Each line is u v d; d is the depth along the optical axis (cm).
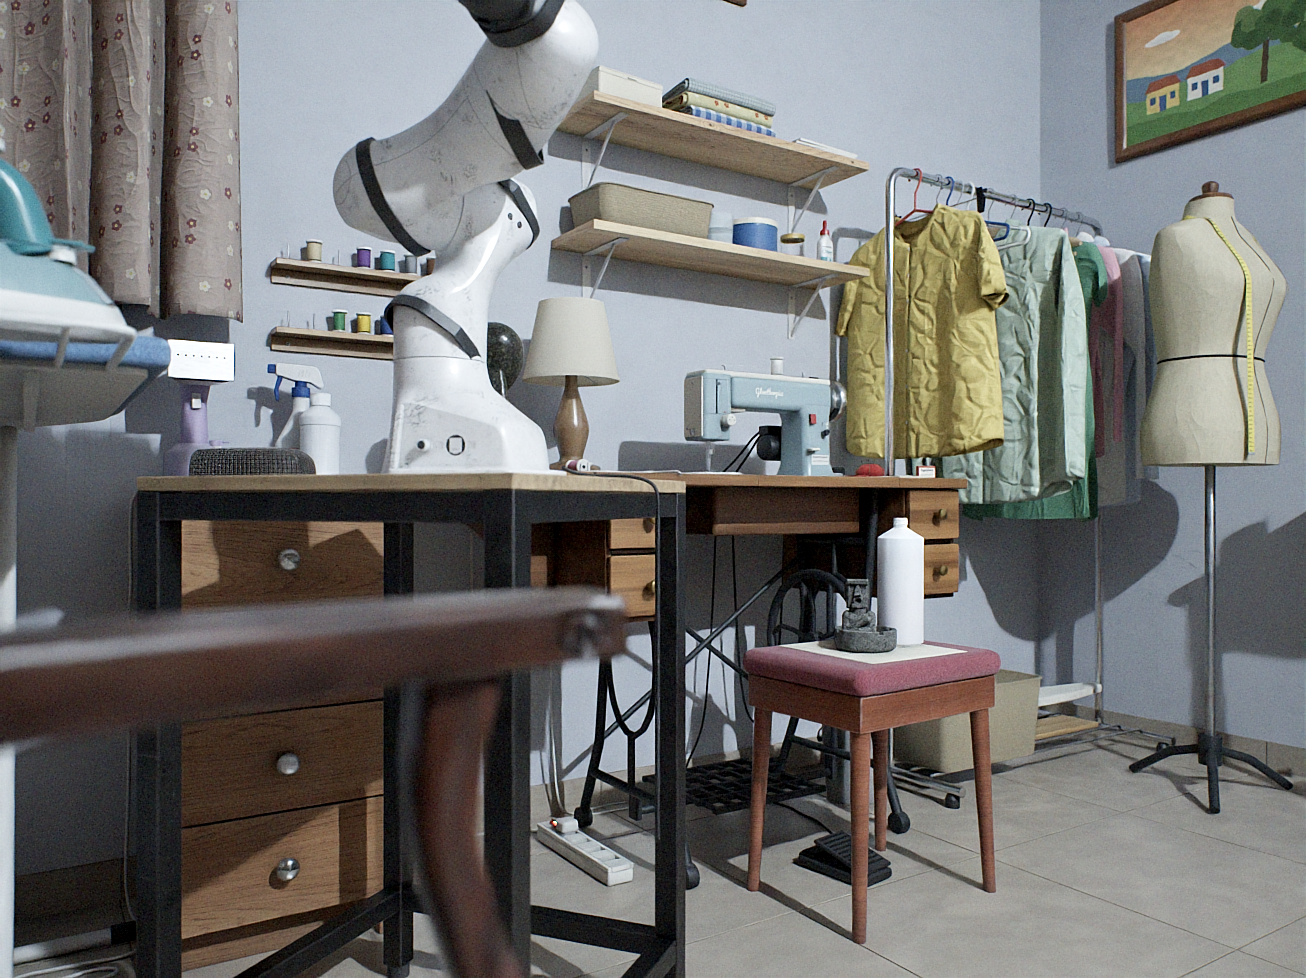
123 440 173.8
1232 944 155.9
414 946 155.1
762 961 150.1
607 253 224.0
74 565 169.7
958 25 295.0
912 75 284.0
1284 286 229.8
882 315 253.4
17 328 70.3
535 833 207.7
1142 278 266.2
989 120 302.8
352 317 195.9
